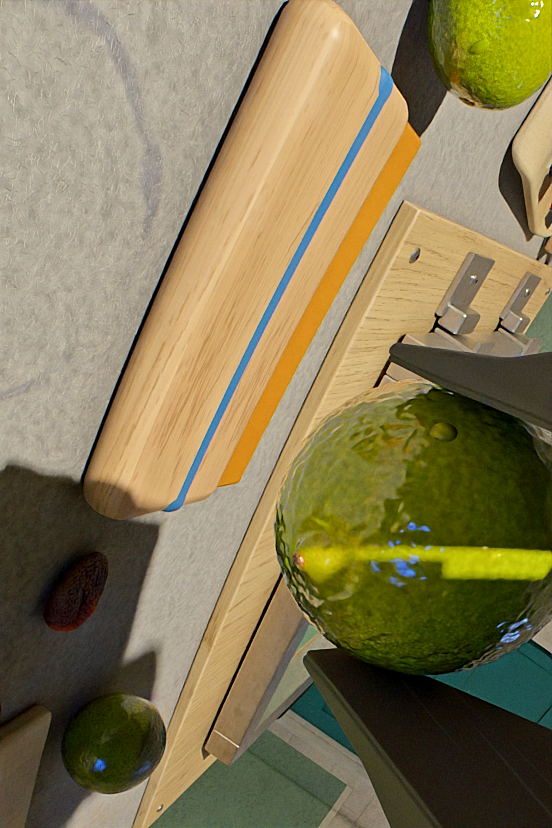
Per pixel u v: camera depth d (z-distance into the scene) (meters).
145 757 0.389
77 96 0.150
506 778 0.130
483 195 0.427
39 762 0.359
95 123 0.160
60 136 0.154
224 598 0.500
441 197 0.376
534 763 0.138
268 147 0.197
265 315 0.256
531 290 0.656
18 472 0.225
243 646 0.601
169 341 0.228
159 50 0.161
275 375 0.316
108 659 0.393
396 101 0.229
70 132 0.155
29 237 0.166
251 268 0.226
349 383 0.424
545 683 2.689
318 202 0.232
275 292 0.251
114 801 0.569
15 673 0.305
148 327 0.228
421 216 0.345
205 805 2.843
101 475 0.253
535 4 0.218
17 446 0.216
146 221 0.200
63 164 0.160
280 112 0.192
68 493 0.260
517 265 0.570
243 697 0.634
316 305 0.304
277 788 3.115
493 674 2.732
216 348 0.242
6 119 0.140
